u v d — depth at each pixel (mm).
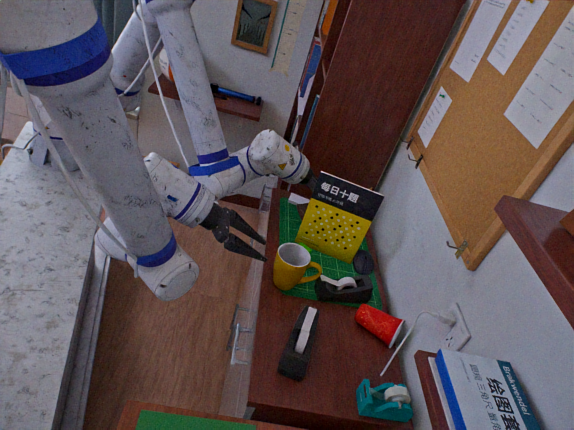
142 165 608
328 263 1201
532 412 573
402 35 1151
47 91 437
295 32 2013
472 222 839
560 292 348
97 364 1565
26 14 374
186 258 801
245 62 2107
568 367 558
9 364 826
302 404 831
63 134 510
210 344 1767
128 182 589
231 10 1964
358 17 1127
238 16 1961
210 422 781
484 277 779
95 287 1662
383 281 1245
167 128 2340
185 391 1574
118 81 1322
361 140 1347
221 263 2172
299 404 829
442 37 1151
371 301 1122
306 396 847
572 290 337
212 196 910
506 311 699
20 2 365
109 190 586
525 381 624
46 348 872
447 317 819
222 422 788
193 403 1546
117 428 731
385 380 932
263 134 1146
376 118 1300
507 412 561
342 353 959
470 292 810
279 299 1040
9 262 1017
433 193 1024
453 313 835
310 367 905
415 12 1115
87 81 447
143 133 2363
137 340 1689
